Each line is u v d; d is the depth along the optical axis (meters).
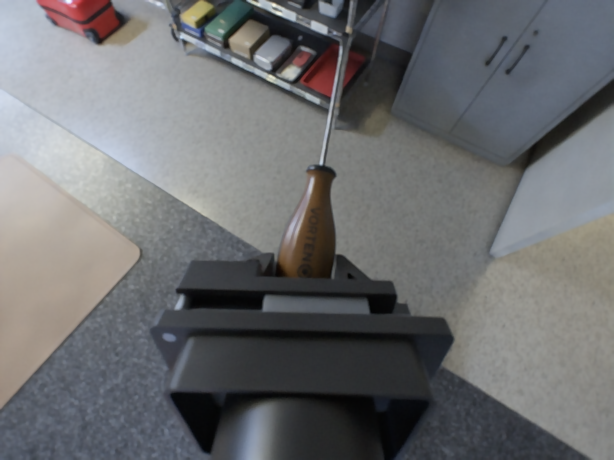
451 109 1.519
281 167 1.620
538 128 1.355
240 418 0.084
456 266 1.419
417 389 0.083
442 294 1.366
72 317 0.393
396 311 0.131
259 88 1.841
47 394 0.360
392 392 0.082
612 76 1.060
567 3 0.972
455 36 1.233
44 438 0.343
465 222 1.509
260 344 0.094
